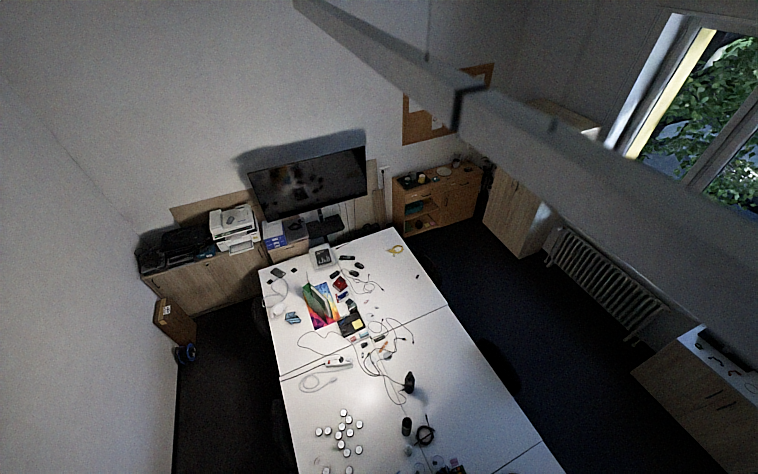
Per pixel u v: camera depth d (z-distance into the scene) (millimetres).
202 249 3159
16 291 1757
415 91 640
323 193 3381
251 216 3262
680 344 2526
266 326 2836
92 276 2403
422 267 3307
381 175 4060
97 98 2428
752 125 2236
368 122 3487
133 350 2610
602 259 3322
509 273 4051
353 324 2711
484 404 2292
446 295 3836
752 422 2227
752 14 1881
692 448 2656
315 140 3377
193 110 2738
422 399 2329
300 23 2633
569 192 365
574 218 370
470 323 3555
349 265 3280
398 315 2836
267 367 3262
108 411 2140
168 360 3097
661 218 282
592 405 2915
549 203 398
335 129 3385
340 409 2282
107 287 2536
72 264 2239
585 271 3538
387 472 2009
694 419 2604
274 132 3145
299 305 2923
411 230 4563
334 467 2036
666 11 2295
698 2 2081
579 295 3780
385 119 3548
